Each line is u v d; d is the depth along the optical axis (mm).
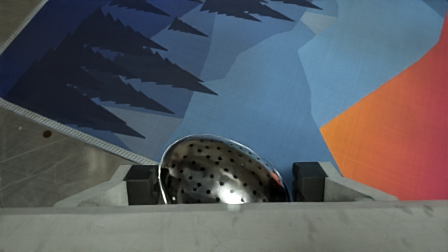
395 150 171
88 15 191
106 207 90
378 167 166
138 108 169
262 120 172
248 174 134
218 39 192
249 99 177
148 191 125
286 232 78
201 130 167
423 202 91
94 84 173
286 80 184
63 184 154
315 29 200
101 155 161
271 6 205
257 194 132
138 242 75
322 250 72
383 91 186
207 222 82
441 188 164
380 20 208
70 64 177
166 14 196
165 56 184
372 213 85
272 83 182
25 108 164
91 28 188
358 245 74
